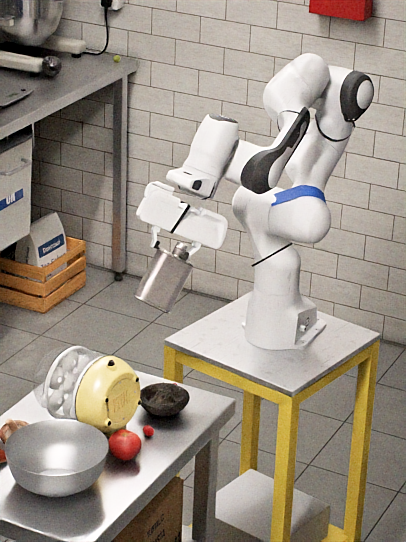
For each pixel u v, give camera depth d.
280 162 3.157
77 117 5.584
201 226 3.138
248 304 3.544
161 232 5.602
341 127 3.442
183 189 3.118
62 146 5.669
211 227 3.147
